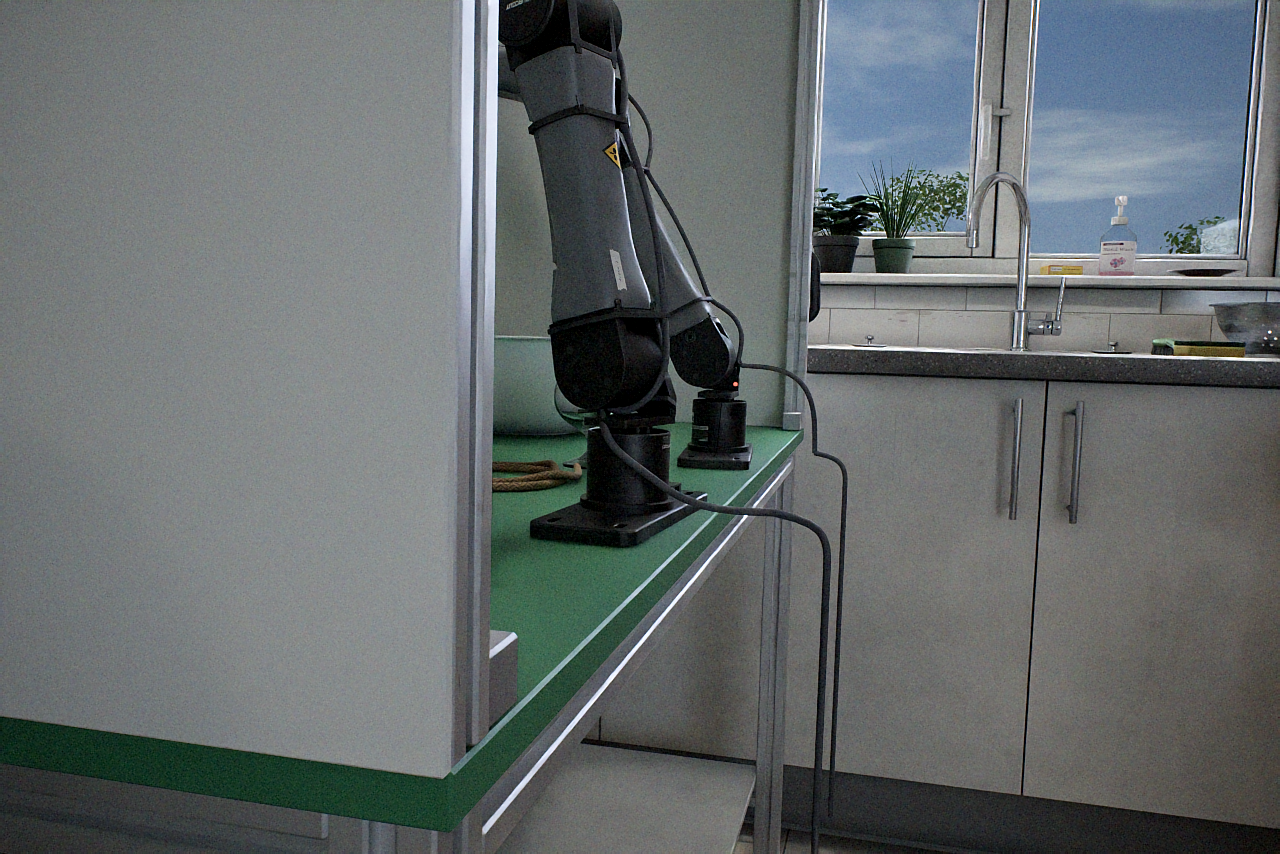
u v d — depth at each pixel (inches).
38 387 12.75
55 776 13.96
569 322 28.46
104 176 12.27
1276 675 63.07
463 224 11.60
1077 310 85.83
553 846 52.97
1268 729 63.43
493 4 12.15
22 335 12.75
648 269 43.50
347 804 12.41
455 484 11.77
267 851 13.47
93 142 12.27
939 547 67.60
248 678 12.34
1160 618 64.50
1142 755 65.42
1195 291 83.45
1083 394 64.60
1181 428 63.33
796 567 70.13
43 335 12.67
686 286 43.29
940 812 71.50
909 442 67.55
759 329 61.94
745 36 60.75
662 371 28.79
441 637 11.66
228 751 12.77
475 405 12.37
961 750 68.29
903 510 68.00
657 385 28.77
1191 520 63.60
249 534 12.17
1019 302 82.79
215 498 12.25
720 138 61.60
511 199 65.15
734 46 60.96
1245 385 61.54
